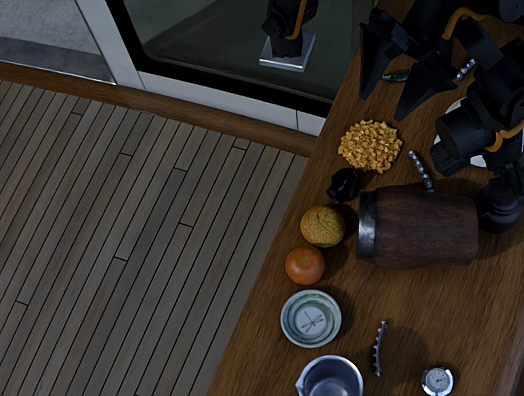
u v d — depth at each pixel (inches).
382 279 40.31
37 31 91.49
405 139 41.95
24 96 89.09
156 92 85.16
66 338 80.06
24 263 83.22
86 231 82.62
